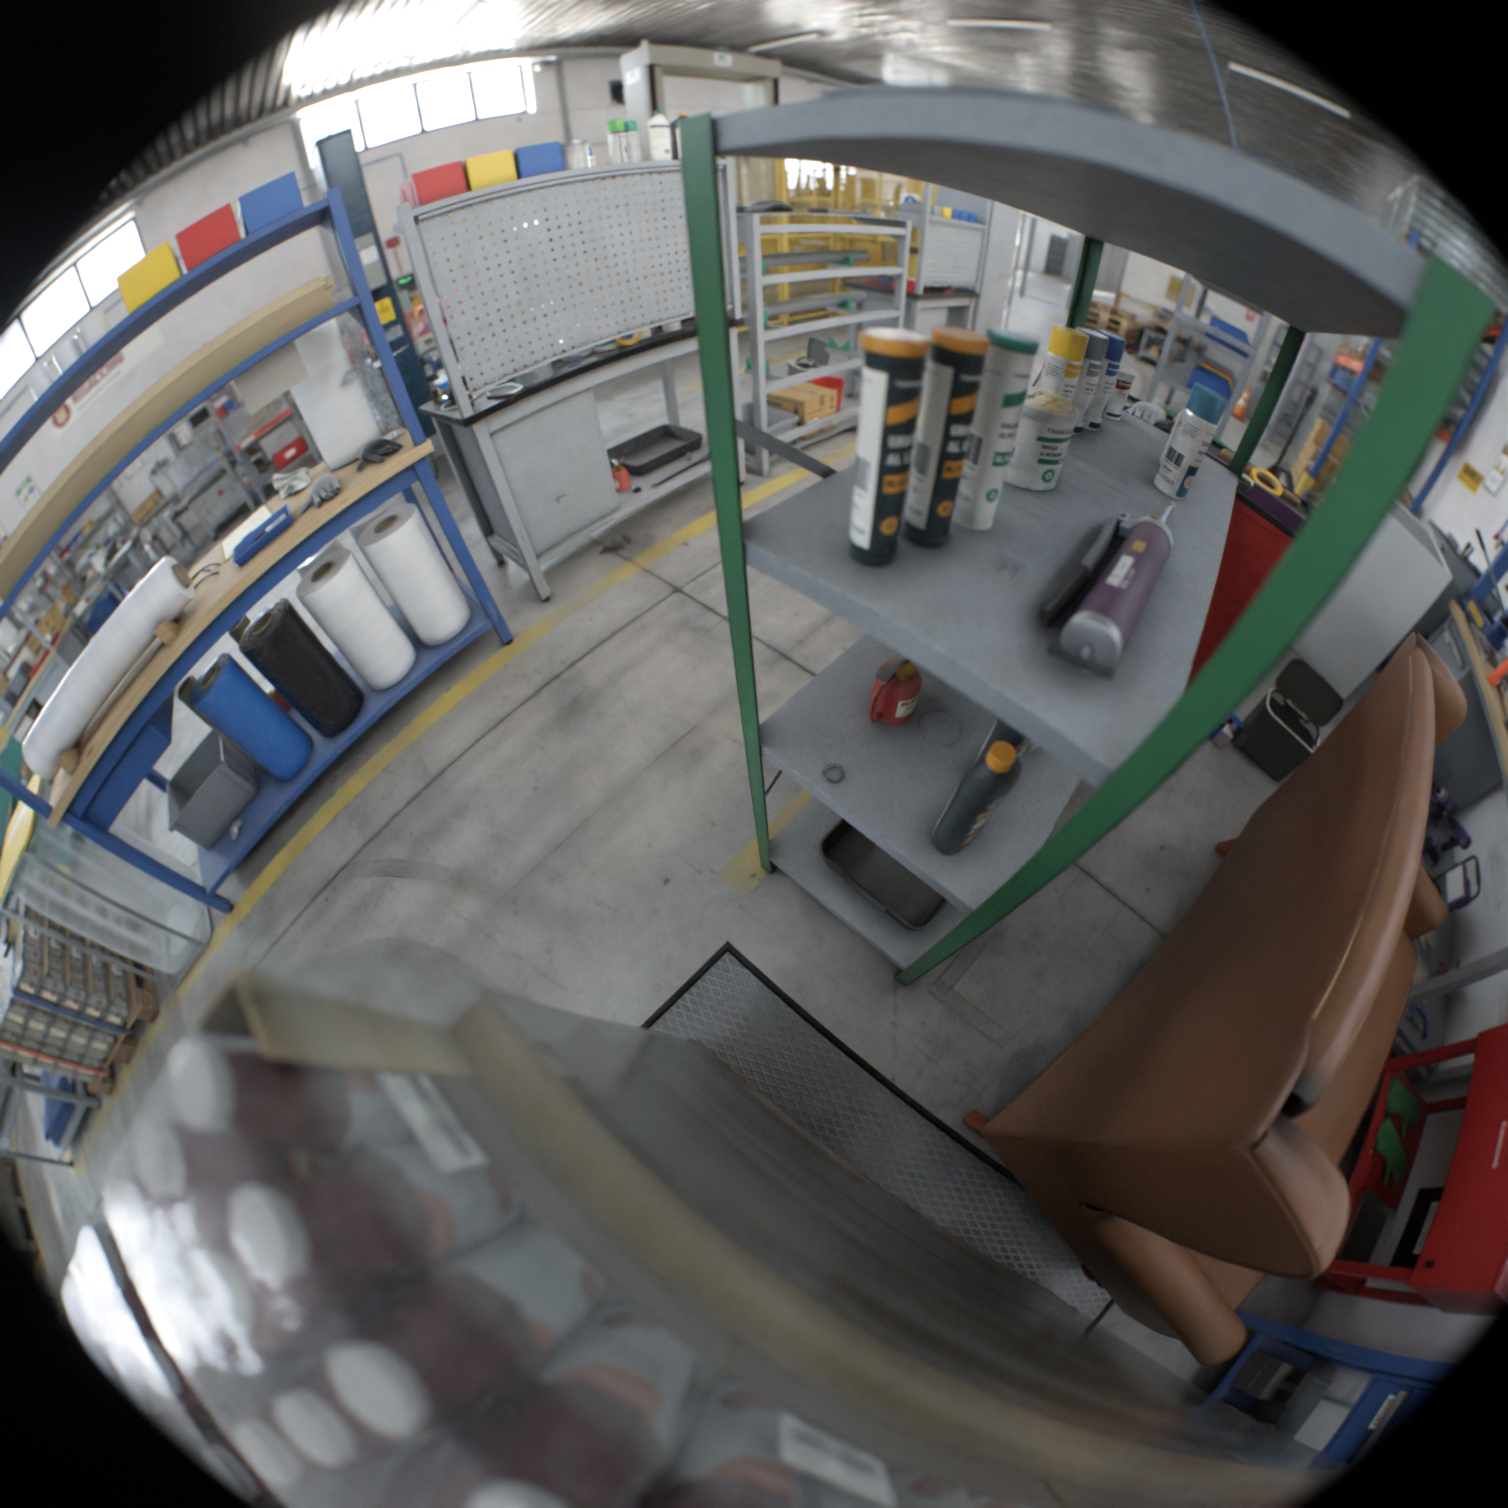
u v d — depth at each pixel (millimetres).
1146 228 223
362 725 1527
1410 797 347
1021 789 829
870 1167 1034
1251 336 4502
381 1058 214
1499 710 637
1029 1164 725
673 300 1416
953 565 511
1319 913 413
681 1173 436
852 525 483
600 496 1897
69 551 2026
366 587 1336
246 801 1362
